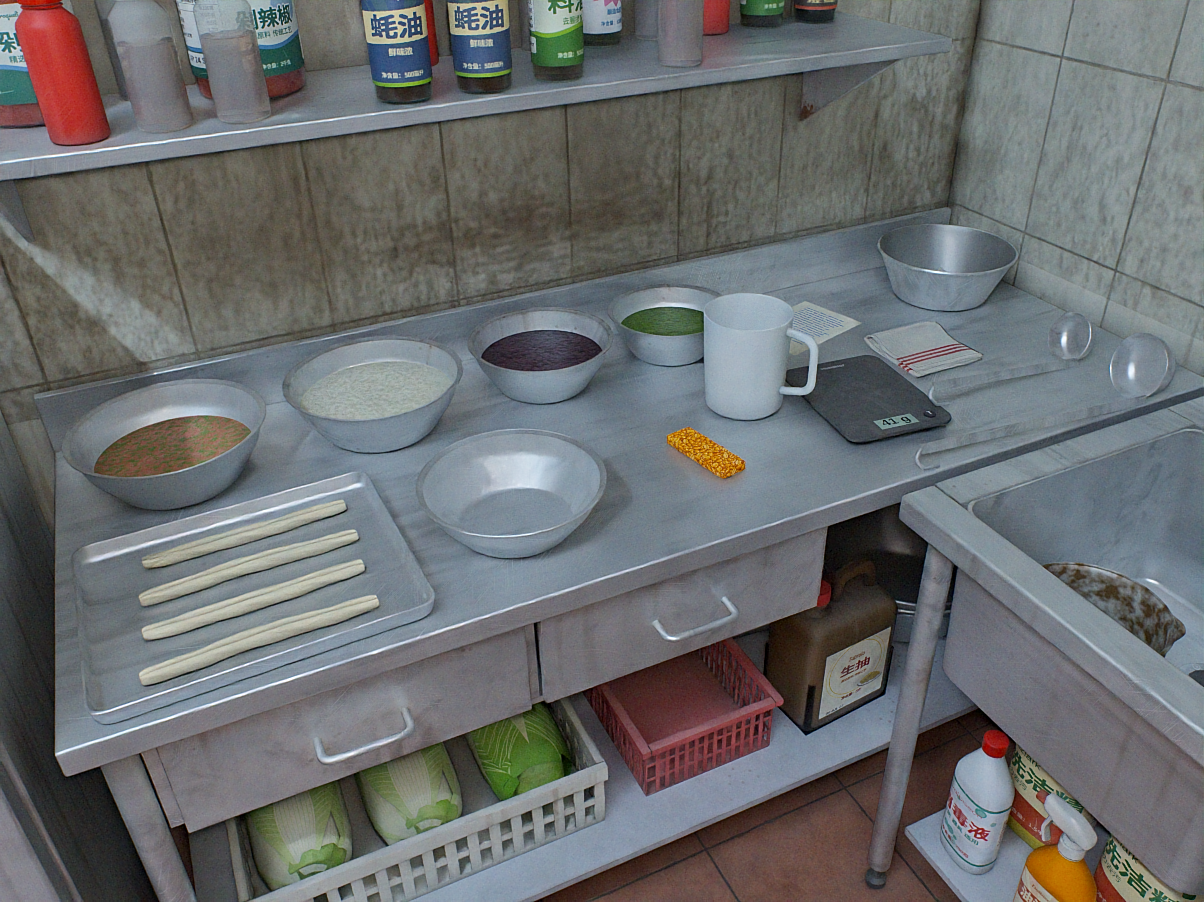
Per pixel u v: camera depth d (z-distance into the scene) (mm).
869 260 1908
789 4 1597
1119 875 1406
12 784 963
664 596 1239
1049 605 1106
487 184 1524
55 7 994
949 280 1686
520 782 1531
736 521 1249
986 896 1509
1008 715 1293
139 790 1064
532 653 1213
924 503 1272
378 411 1400
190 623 1089
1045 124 1693
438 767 1512
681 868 1734
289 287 1470
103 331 1387
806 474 1334
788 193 1774
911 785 1870
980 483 1307
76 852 1117
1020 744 1287
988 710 1329
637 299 1682
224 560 1201
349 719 1114
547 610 1147
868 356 1578
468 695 1176
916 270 1695
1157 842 1113
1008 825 1606
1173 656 1407
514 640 1165
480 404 1512
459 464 1288
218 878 1508
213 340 1459
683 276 1741
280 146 1370
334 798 1484
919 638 1387
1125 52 1526
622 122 1571
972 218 1898
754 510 1268
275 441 1435
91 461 1318
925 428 1401
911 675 1427
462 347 1621
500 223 1565
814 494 1294
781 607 1350
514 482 1312
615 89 1251
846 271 1897
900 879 1707
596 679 1259
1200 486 1435
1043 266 1772
